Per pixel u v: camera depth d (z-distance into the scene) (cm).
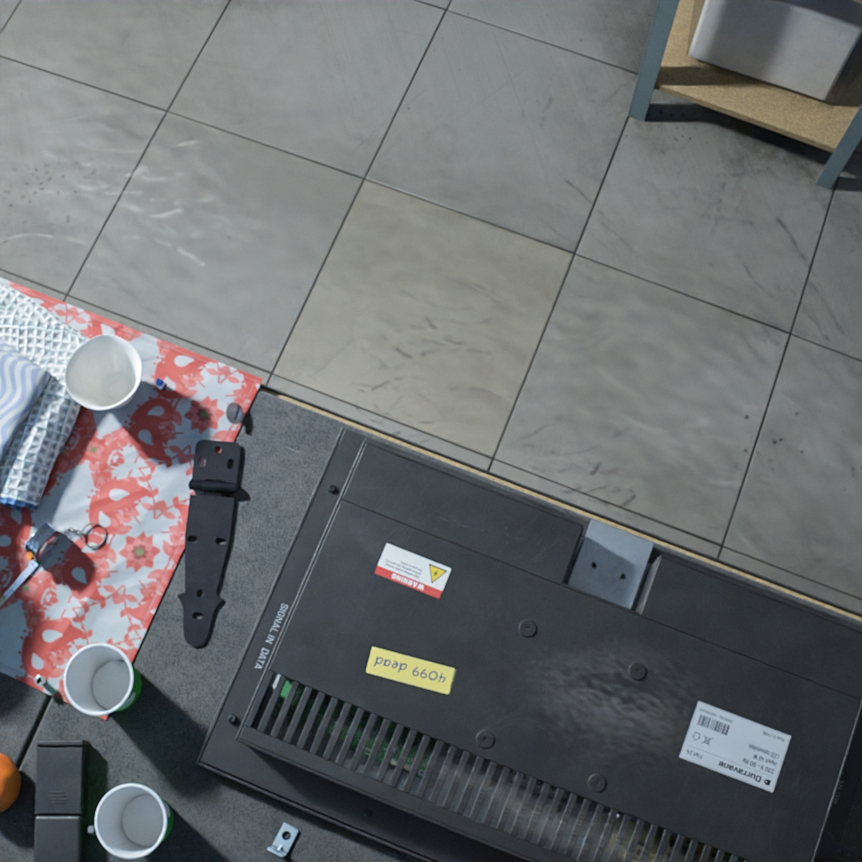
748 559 189.0
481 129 213.6
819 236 207.1
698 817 94.8
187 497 110.0
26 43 220.3
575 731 97.0
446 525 102.4
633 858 97.5
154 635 106.1
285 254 206.0
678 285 204.0
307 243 206.6
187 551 108.1
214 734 101.4
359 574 101.1
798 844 94.0
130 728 103.5
